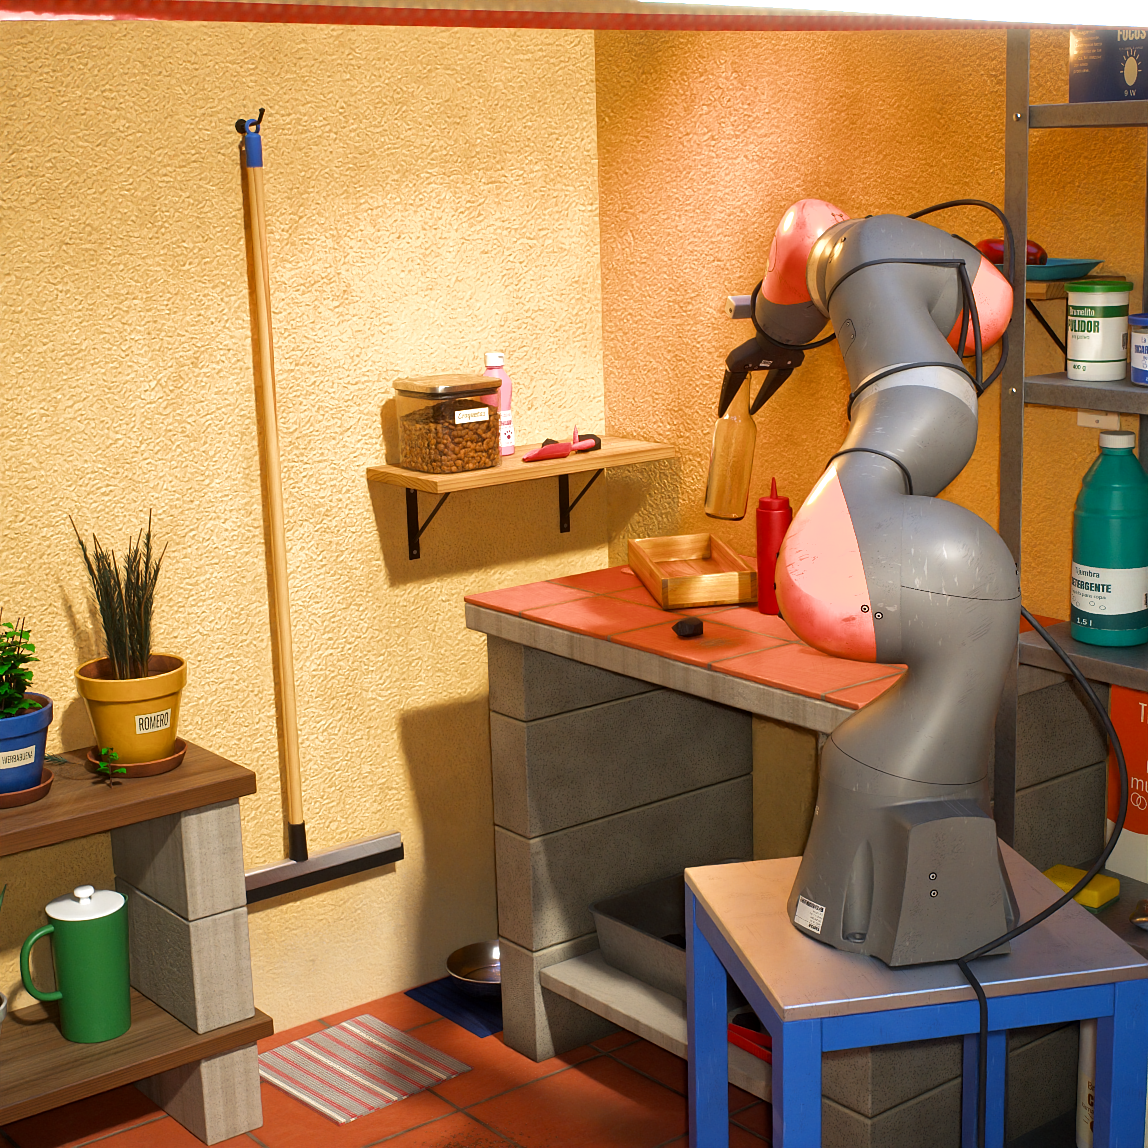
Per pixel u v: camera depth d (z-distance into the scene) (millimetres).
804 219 2486
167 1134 3010
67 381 2940
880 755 1901
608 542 3668
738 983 1958
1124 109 2223
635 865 3286
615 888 3265
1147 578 2419
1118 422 2699
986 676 1878
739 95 3199
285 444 3197
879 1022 1817
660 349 3460
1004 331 2183
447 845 3537
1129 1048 1876
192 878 2877
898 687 1938
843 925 1923
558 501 3579
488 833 3594
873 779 1902
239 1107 2991
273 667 3247
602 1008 3058
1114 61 2295
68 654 3009
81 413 2962
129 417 3014
